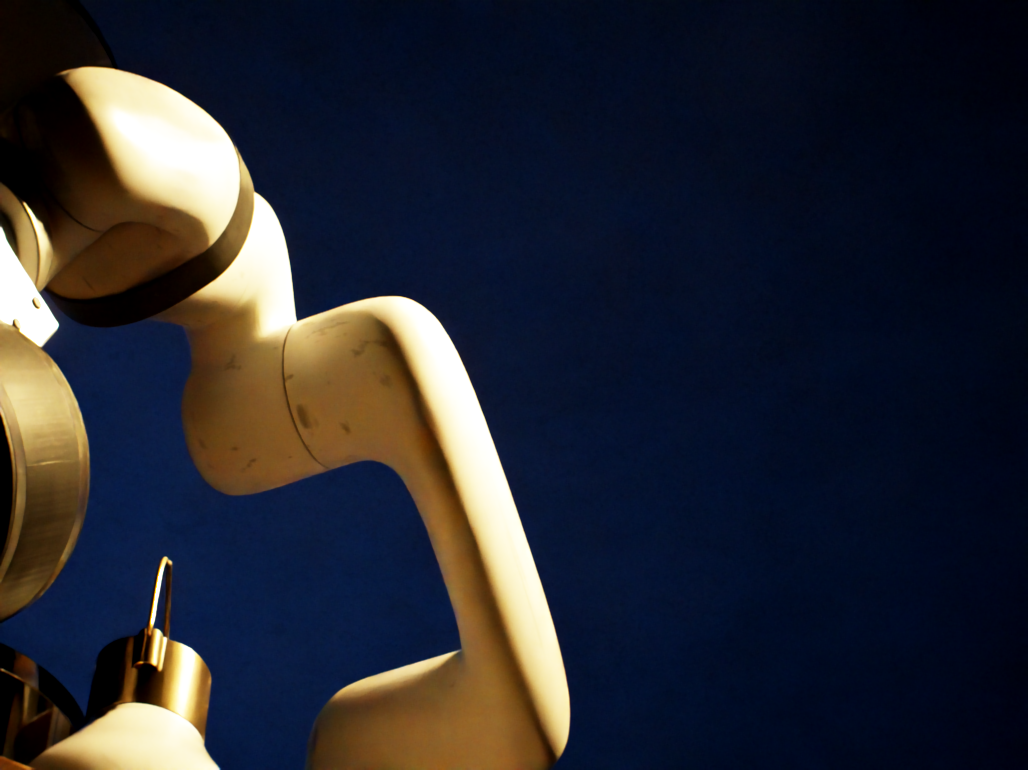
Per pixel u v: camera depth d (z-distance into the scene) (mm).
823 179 3315
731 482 3759
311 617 4056
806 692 4123
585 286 3483
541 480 3781
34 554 1091
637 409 3656
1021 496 3744
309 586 3999
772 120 3247
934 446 3676
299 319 3563
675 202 3360
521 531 1512
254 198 1446
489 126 3283
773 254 3418
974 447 3673
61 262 1318
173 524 3908
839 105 3222
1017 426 3635
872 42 3145
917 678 4079
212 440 1498
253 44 3207
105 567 3995
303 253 3469
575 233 3411
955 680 4077
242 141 3327
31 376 1106
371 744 1526
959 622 3968
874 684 4097
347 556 3939
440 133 3297
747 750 4250
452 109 3266
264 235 1509
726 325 3521
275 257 1519
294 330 1494
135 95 1326
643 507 3812
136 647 1289
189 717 1283
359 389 1458
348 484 3814
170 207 1338
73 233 1307
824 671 4080
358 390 1459
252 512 3875
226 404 1492
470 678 1496
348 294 3521
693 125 3261
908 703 4129
